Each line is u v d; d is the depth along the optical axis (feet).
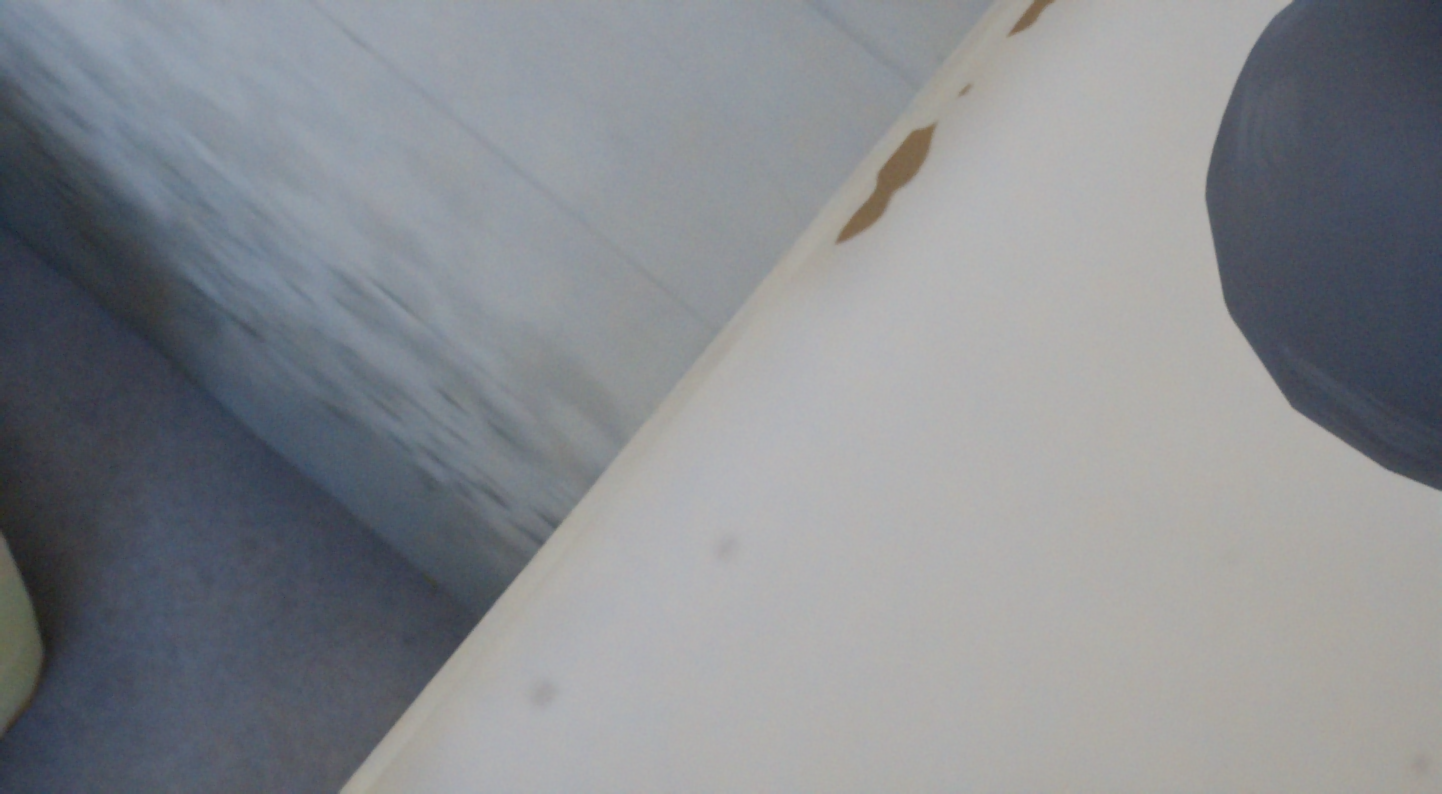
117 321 3.174
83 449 3.140
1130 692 0.556
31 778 3.061
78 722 3.081
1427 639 0.568
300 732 3.116
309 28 1.846
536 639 0.542
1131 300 0.572
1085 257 0.572
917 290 0.566
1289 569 0.566
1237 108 0.328
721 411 0.556
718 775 0.541
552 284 1.936
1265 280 0.322
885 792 0.545
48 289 3.169
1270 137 0.318
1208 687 0.559
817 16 1.310
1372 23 0.314
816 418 0.557
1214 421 0.570
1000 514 0.559
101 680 3.094
